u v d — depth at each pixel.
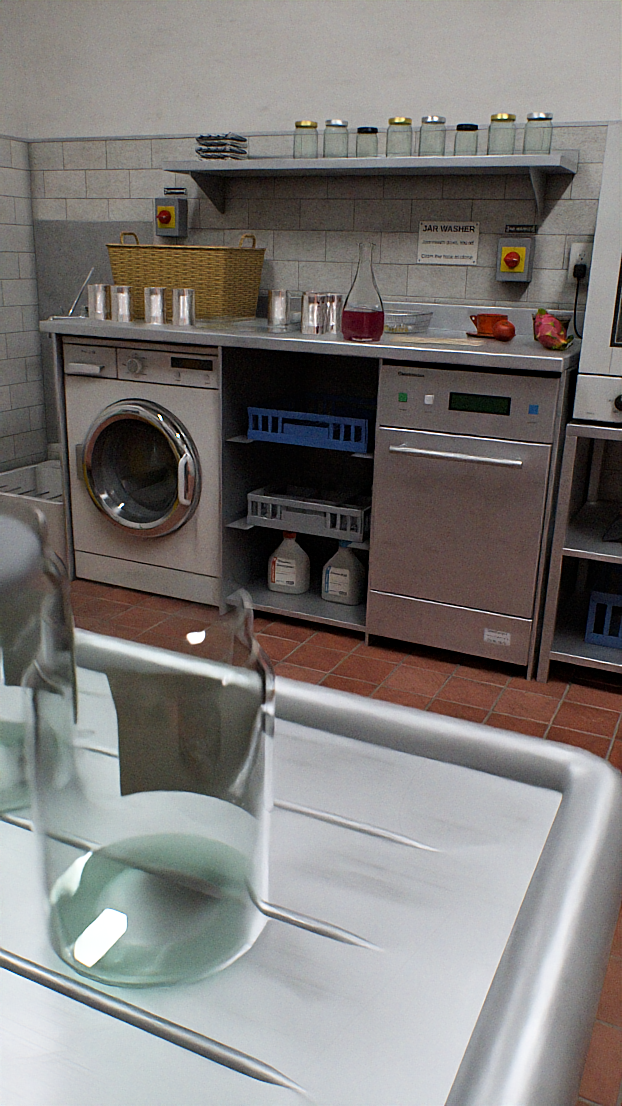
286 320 2.961
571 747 0.422
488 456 2.428
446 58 2.777
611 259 2.195
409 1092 0.260
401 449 2.466
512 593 2.506
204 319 2.997
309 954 0.310
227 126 3.138
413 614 2.655
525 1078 0.251
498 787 0.411
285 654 2.701
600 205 2.173
